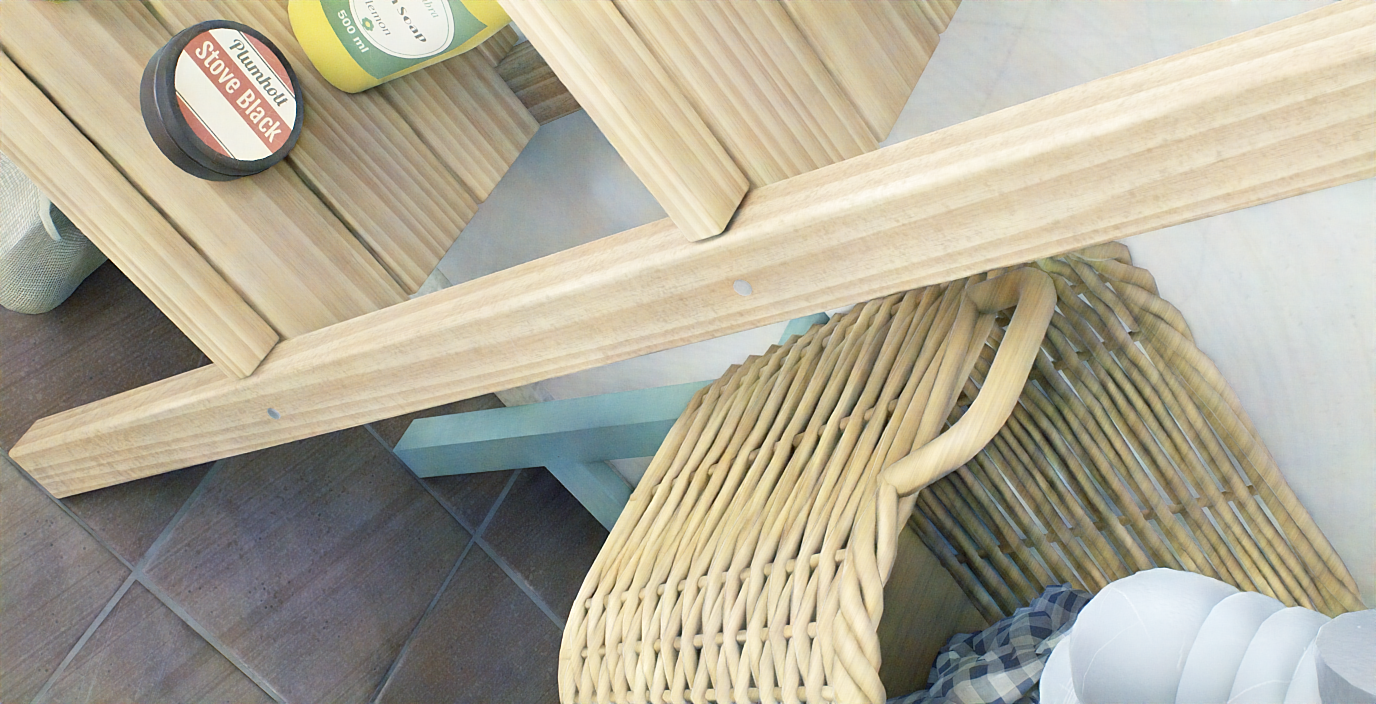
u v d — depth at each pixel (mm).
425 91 989
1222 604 107
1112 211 552
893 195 588
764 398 844
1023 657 877
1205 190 530
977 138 575
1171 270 992
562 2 600
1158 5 868
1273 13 843
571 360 741
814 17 704
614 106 615
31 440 1064
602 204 1165
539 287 722
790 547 709
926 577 1031
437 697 1284
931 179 576
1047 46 915
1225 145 514
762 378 861
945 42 942
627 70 618
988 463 972
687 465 843
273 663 1190
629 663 772
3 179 1027
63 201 825
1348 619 105
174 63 839
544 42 606
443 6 849
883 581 661
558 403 1186
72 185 821
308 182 925
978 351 732
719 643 721
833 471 726
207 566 1167
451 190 990
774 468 771
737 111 659
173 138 842
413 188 970
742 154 656
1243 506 936
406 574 1283
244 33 871
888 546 661
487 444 1215
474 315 749
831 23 712
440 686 1288
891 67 738
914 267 609
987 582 1038
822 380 805
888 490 672
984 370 917
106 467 1028
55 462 1055
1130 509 958
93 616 1103
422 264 965
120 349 1149
